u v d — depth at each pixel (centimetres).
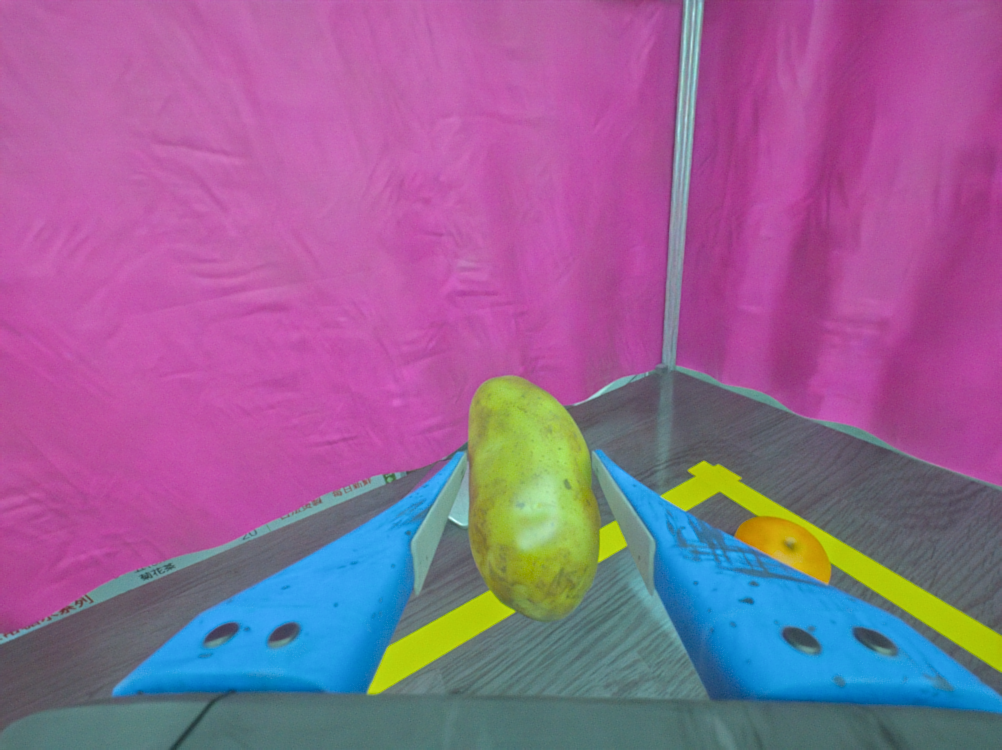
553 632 31.8
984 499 37.6
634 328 69.5
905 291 41.7
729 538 8.0
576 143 50.1
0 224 30.2
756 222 52.6
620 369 72.7
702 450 50.5
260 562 43.8
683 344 72.3
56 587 41.3
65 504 40.0
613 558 37.4
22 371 34.2
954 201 36.5
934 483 40.2
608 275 62.2
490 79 43.6
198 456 42.9
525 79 45.2
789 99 45.2
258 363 43.6
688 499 43.0
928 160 36.9
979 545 33.5
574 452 14.1
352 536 8.5
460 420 58.8
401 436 53.2
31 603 40.1
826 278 46.9
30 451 37.0
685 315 69.7
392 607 7.1
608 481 12.1
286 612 6.0
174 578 43.5
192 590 41.5
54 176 30.9
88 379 35.9
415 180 44.0
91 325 34.8
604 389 107.8
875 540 35.3
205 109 34.0
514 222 51.5
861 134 40.1
